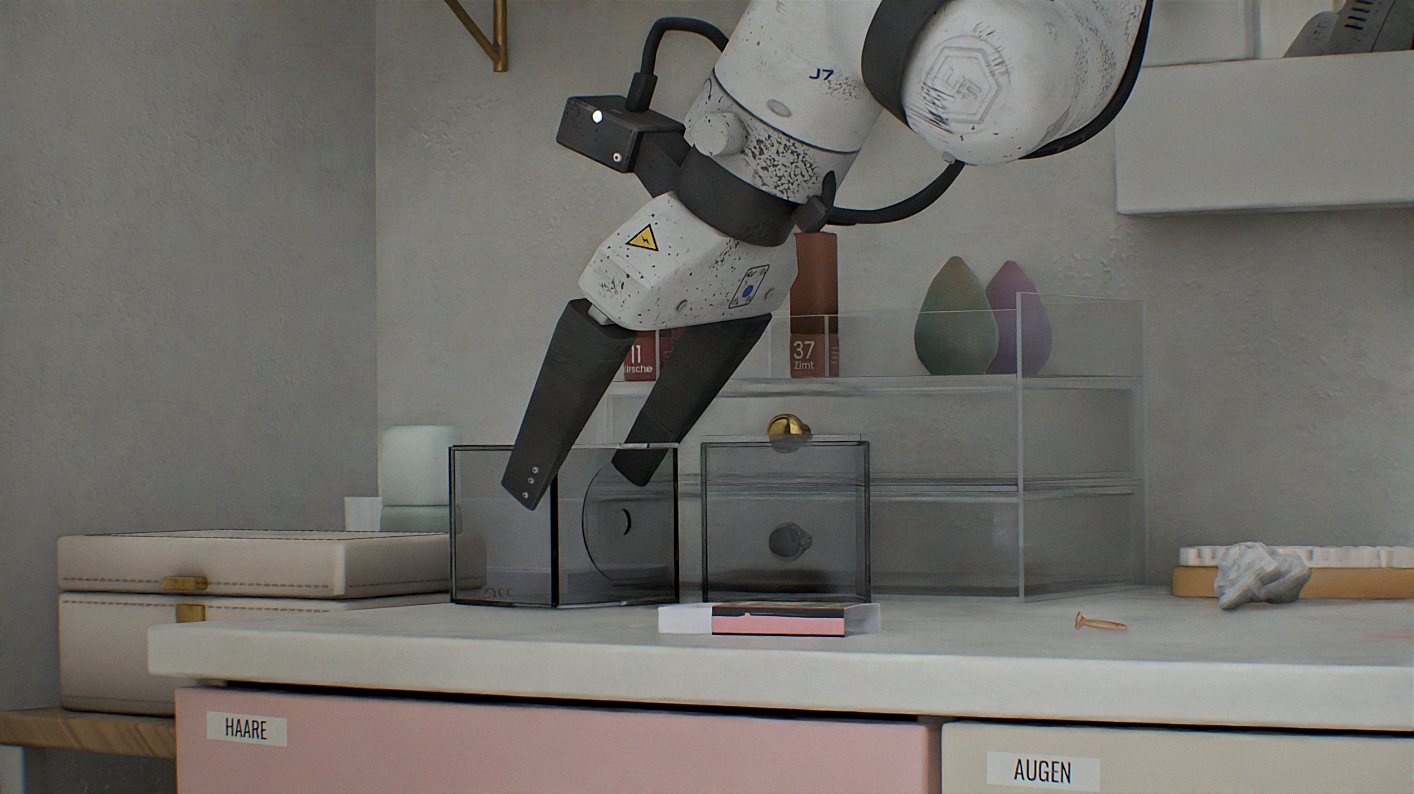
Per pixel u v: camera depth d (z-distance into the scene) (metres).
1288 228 1.645
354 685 1.326
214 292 1.849
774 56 1.411
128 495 1.787
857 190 1.786
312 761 1.348
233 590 1.586
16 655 1.710
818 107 1.414
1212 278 1.669
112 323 1.778
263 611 1.576
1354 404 1.625
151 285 1.805
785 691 1.211
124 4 1.787
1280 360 1.648
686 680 1.235
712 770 1.238
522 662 1.278
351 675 1.326
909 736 1.191
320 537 1.609
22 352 1.719
